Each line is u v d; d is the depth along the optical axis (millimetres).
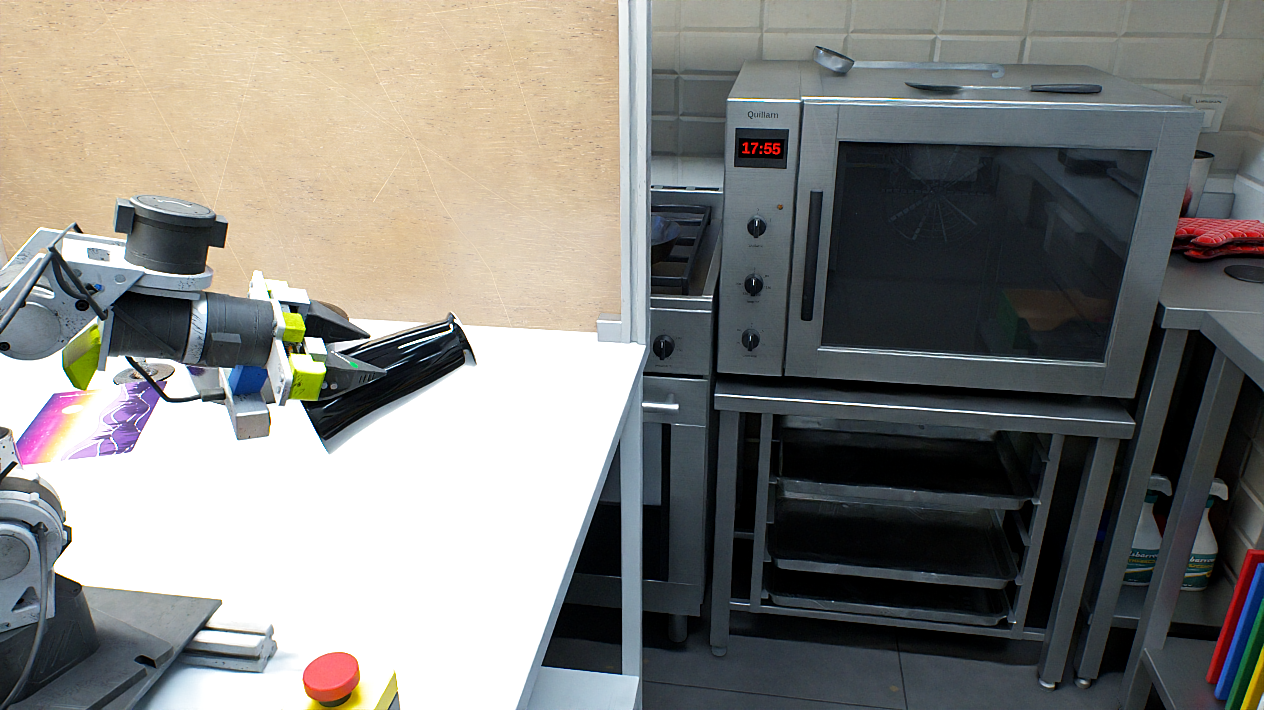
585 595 2009
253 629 782
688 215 2295
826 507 2229
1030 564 1900
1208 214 2138
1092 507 1778
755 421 2576
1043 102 1545
